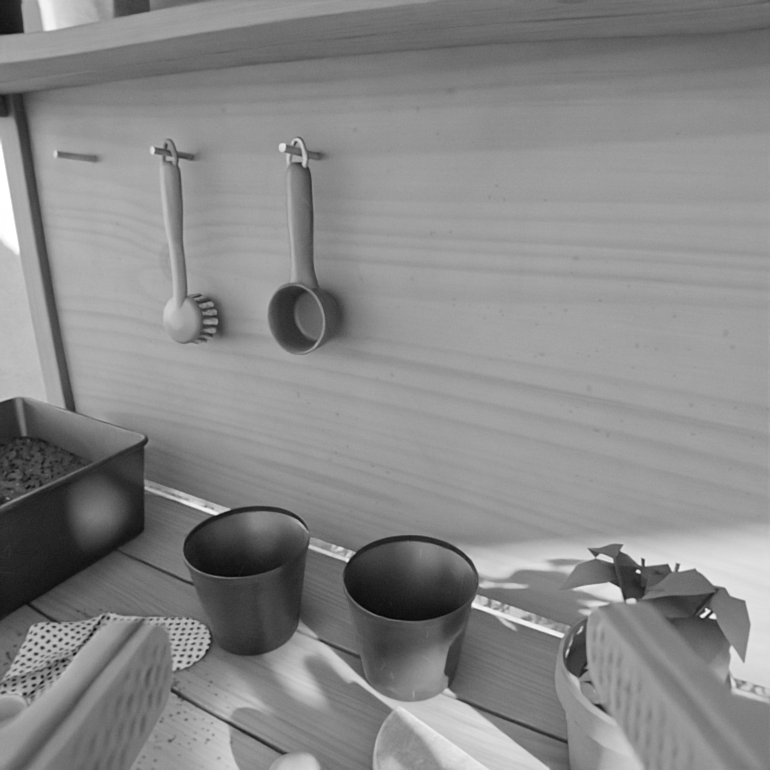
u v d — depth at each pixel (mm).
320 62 597
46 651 585
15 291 2209
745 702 80
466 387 628
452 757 477
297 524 660
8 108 826
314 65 601
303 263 628
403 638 520
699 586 410
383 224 618
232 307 752
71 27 502
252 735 533
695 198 478
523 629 653
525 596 672
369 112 589
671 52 454
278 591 589
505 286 576
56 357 949
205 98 677
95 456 833
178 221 700
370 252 635
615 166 499
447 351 626
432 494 691
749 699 81
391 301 640
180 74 683
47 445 870
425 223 595
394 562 628
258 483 827
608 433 571
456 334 615
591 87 490
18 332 2246
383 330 656
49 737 78
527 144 528
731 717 77
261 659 613
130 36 474
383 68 568
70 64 566
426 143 571
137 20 466
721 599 398
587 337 553
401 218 606
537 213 541
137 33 470
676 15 372
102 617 650
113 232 816
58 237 878
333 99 603
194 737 524
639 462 565
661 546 579
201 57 554
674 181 482
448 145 561
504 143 537
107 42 487
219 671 597
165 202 693
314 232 661
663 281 508
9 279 2181
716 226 477
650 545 584
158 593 705
